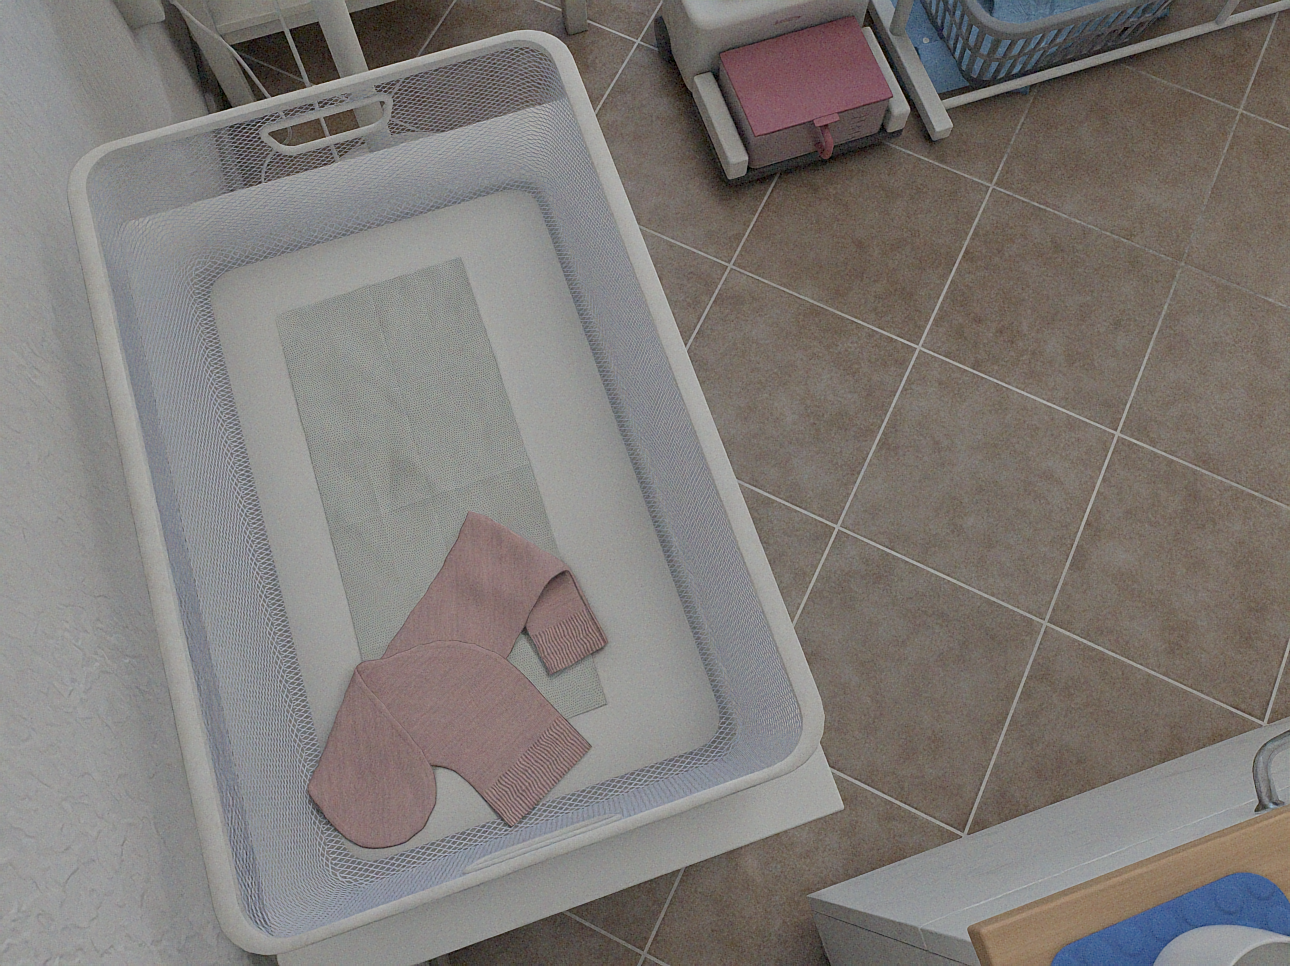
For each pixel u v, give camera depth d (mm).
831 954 1315
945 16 1817
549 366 914
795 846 1481
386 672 829
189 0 1568
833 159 1816
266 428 896
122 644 748
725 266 1753
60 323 824
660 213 1783
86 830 617
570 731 819
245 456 887
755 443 1660
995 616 1579
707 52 1711
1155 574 1600
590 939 1444
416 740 814
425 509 873
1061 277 1749
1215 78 1869
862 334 1717
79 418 801
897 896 1041
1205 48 1888
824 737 1526
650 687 832
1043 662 1559
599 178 809
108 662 717
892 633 1571
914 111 1845
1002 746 1523
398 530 868
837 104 1681
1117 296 1739
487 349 917
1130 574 1599
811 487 1639
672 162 1813
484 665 830
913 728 1530
